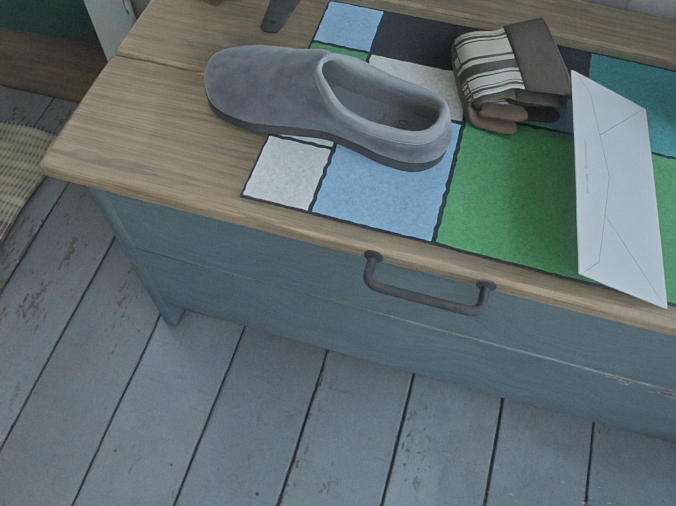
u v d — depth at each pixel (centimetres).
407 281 68.3
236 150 65.0
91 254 111.9
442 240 58.9
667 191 62.1
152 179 63.1
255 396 98.8
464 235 59.3
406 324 77.6
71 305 106.6
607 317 57.0
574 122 60.2
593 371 73.8
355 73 63.4
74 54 137.7
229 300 87.9
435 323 75.1
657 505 90.2
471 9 76.7
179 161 64.2
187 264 81.5
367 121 59.3
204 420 96.7
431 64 71.2
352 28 74.3
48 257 111.5
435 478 92.4
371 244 59.2
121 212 74.3
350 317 80.7
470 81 64.2
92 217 116.0
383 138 59.5
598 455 94.0
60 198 118.1
